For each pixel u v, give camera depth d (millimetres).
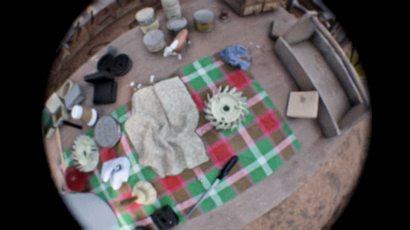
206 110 468
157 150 464
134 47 582
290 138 488
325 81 524
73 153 490
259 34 581
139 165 481
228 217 440
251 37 577
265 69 544
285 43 474
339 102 503
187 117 486
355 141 1194
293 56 468
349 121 388
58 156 486
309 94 448
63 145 498
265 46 567
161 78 544
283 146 484
